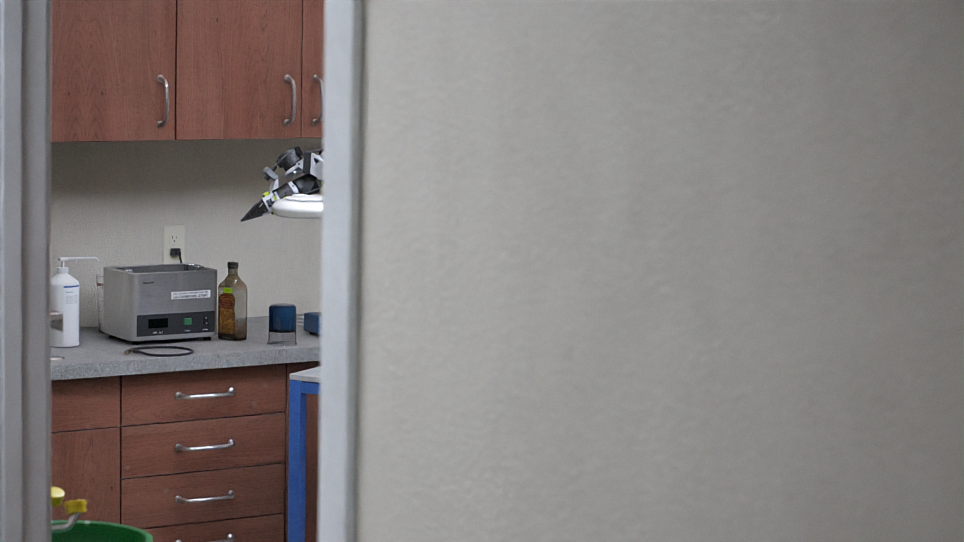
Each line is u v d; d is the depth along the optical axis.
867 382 1.831
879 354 1.818
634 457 2.085
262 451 6.531
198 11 6.571
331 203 2.479
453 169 2.305
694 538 2.020
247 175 7.068
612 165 2.090
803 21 1.872
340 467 2.490
